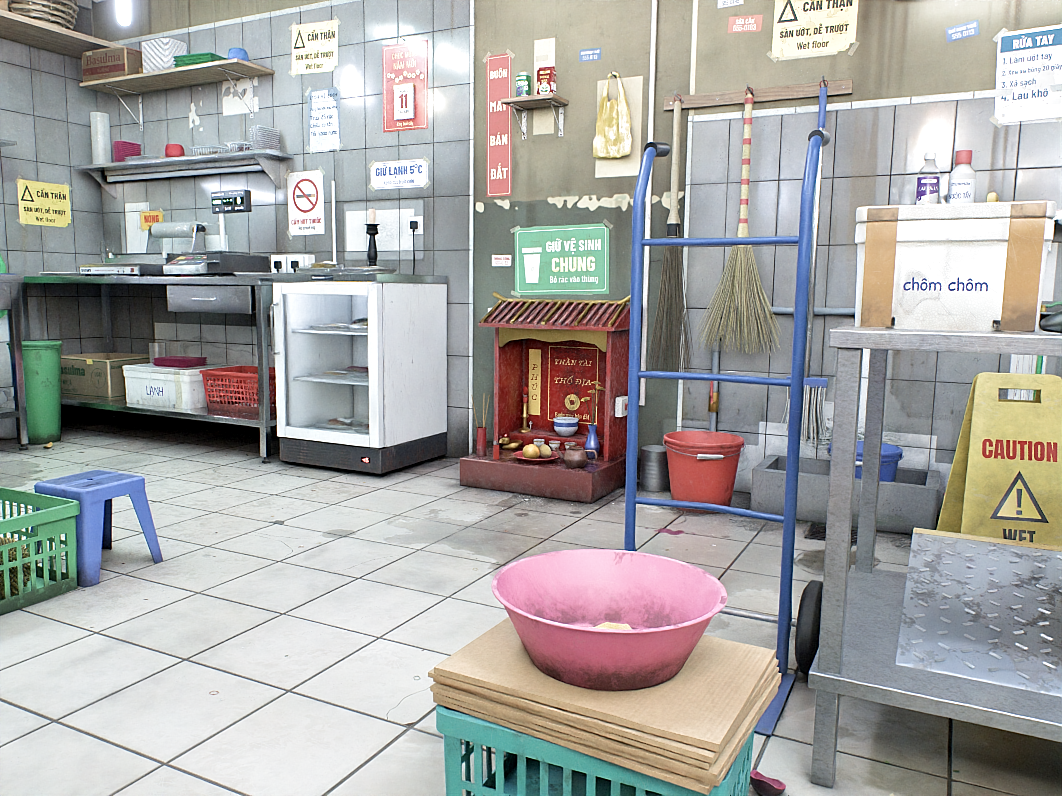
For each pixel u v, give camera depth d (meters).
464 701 1.167
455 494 3.339
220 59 4.300
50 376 4.272
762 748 1.503
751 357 3.356
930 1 2.936
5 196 4.531
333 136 4.185
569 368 3.712
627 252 3.552
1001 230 1.251
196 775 1.399
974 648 1.402
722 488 3.080
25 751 1.462
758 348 3.254
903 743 1.523
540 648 1.128
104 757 1.447
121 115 4.876
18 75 4.546
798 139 3.181
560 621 1.322
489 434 3.971
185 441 4.413
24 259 4.648
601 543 2.712
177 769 1.416
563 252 3.685
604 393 3.649
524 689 1.123
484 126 3.800
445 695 1.184
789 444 1.703
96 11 4.885
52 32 4.336
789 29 3.156
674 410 3.536
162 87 4.631
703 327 3.432
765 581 2.373
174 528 2.823
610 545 2.692
